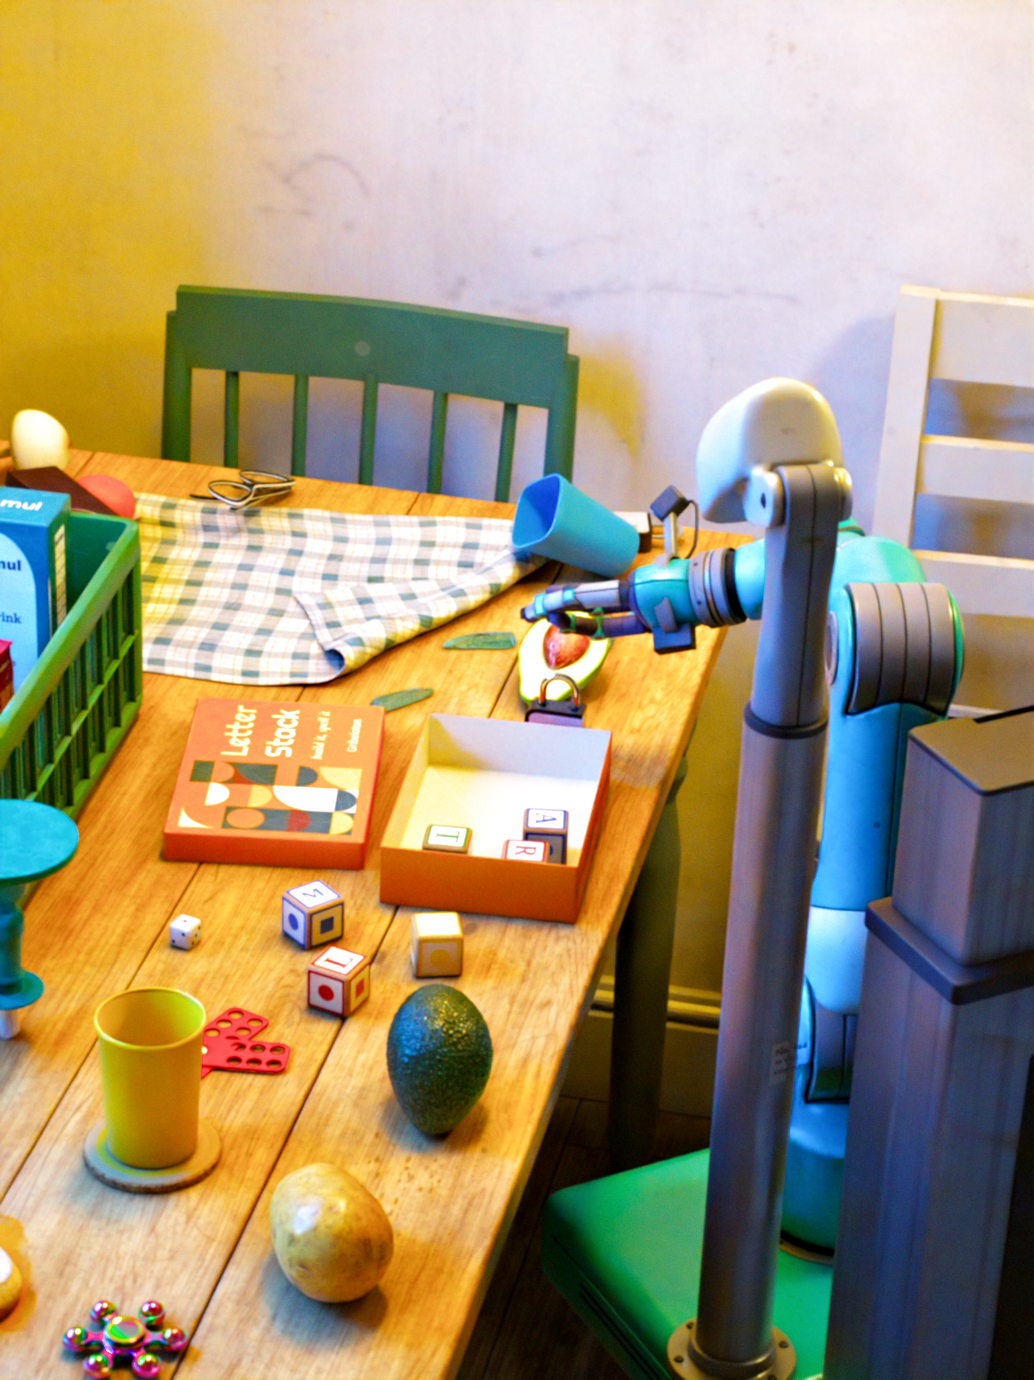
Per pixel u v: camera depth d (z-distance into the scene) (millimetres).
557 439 3165
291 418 3312
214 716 2693
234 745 2653
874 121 3055
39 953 2423
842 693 2301
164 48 3164
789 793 2120
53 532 2579
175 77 3174
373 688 2796
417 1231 2156
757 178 3102
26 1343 2043
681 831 3433
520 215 3166
